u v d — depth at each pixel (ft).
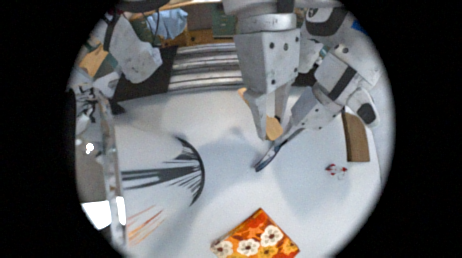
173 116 1.188
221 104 1.255
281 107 0.630
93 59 1.694
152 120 1.163
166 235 0.776
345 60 0.276
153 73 1.205
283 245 0.704
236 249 0.700
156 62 1.230
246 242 0.728
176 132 1.132
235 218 0.887
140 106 1.216
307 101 0.550
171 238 0.770
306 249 0.728
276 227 0.778
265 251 0.689
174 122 1.166
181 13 2.861
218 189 0.975
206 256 0.725
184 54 1.438
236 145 1.116
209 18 5.819
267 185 0.998
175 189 0.405
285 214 0.897
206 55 1.504
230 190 0.976
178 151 0.599
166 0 0.261
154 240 0.221
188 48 1.401
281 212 0.906
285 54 0.334
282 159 1.084
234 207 0.923
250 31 0.284
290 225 0.853
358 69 0.246
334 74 0.342
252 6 0.217
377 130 1.155
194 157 0.897
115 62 2.341
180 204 0.445
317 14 0.314
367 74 0.229
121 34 0.613
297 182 1.007
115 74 1.415
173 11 2.732
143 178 0.237
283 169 1.051
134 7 0.209
